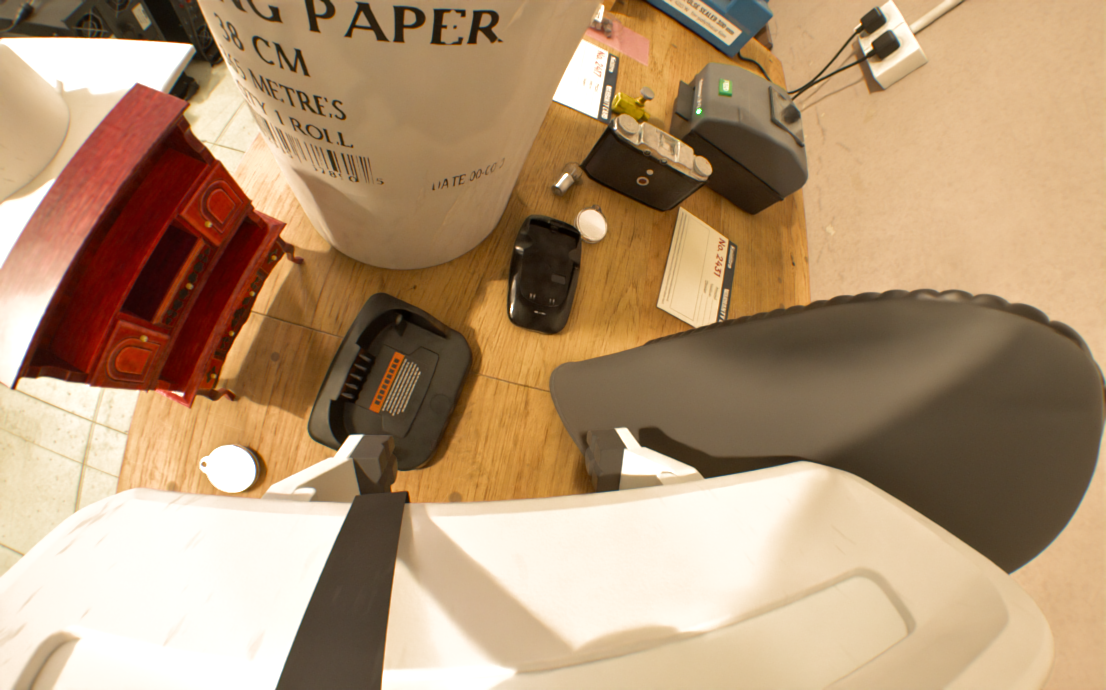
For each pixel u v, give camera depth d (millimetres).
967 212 332
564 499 76
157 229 115
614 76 446
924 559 50
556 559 58
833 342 97
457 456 293
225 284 183
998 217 295
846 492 76
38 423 536
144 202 113
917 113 404
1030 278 257
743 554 60
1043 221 246
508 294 323
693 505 74
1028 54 244
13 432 488
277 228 203
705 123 375
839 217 528
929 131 386
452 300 313
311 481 81
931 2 368
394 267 291
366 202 190
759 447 126
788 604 51
